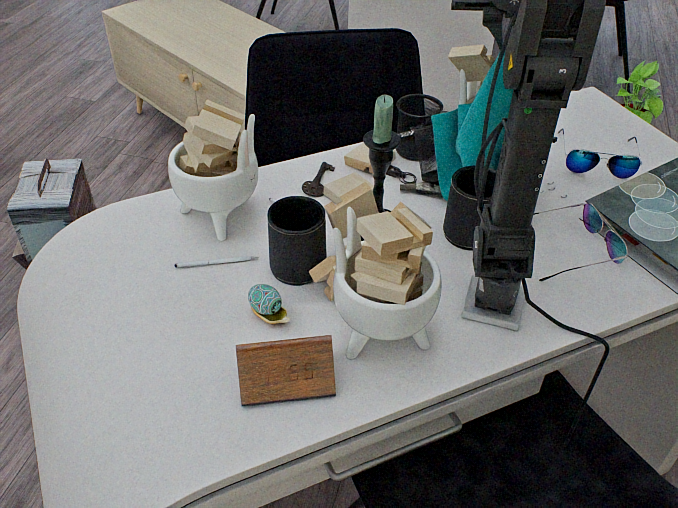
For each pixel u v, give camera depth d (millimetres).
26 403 1766
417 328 878
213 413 871
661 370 1487
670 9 3767
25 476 1612
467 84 1228
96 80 3079
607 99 1493
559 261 1095
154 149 2663
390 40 1532
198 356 940
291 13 3667
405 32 1535
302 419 865
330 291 1007
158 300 1020
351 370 925
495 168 1188
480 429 1199
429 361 938
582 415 1207
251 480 838
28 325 1141
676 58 3313
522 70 774
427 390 901
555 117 800
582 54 745
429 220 1170
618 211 1127
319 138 1625
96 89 3016
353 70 1556
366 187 1007
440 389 903
